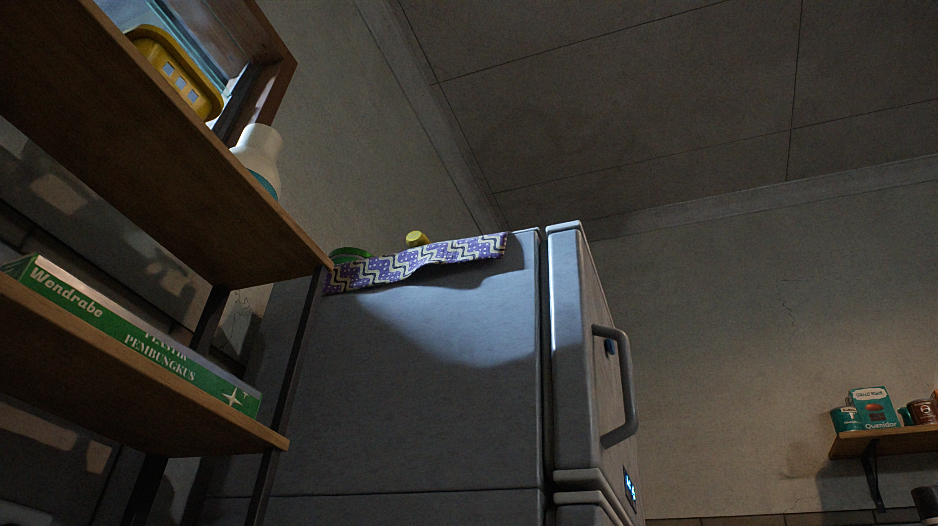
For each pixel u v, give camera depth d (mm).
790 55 1824
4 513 593
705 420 1924
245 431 624
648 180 2331
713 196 2378
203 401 570
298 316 946
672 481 1847
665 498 1824
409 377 789
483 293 830
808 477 1707
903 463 1632
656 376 2081
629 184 2357
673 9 1725
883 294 1948
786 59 1837
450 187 2266
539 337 762
